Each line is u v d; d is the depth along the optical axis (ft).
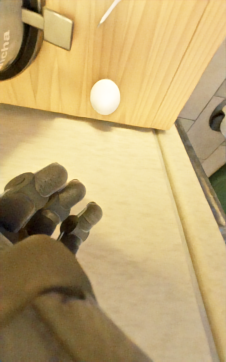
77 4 0.533
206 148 4.880
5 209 0.206
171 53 0.637
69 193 0.305
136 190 0.694
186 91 0.757
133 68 0.684
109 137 0.893
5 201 0.211
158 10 0.540
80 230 0.326
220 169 5.584
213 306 0.485
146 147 0.898
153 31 0.584
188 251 0.606
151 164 0.817
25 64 0.622
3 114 0.851
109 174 0.724
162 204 0.673
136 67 0.680
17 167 0.657
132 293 0.459
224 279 0.529
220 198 5.286
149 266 0.512
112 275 0.478
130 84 0.737
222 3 0.524
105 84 0.635
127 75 0.707
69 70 0.696
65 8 0.541
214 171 5.802
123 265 0.500
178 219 0.687
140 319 0.426
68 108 0.843
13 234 0.215
